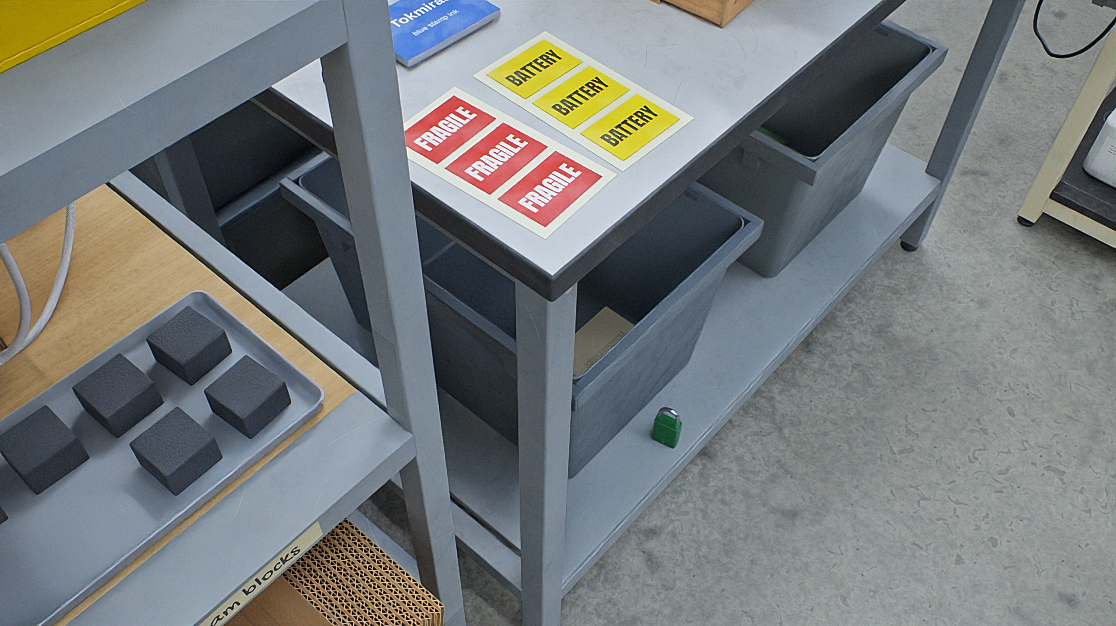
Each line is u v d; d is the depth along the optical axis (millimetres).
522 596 1385
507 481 1475
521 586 1364
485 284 1706
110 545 746
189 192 1382
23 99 449
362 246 668
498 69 948
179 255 932
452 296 1294
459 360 1431
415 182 853
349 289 1562
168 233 958
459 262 1736
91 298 898
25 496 770
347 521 866
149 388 801
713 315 1677
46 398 814
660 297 1591
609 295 1675
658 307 1288
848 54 1748
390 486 1506
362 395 838
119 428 797
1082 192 2008
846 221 1819
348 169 616
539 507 1158
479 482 1473
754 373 1604
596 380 1220
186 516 756
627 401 1454
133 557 733
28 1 452
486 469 1487
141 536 751
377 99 570
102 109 446
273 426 813
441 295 1294
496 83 936
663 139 891
